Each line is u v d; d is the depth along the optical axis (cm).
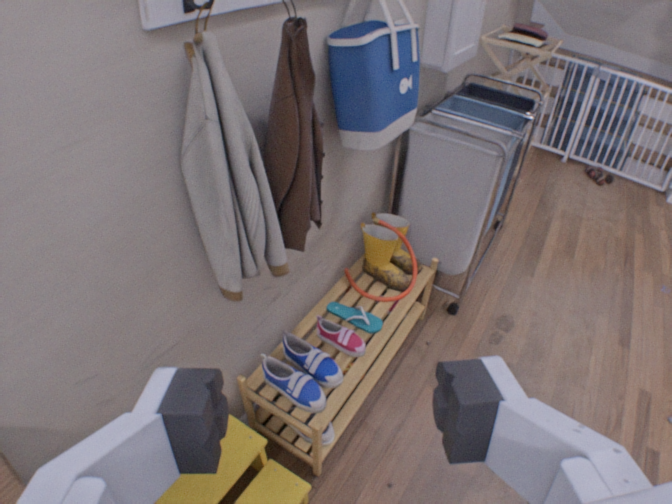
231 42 67.1
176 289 79.9
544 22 367.3
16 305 51.1
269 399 110.8
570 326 170.8
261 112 81.4
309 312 135.6
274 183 82.7
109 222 60.6
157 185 66.2
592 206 247.8
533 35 202.9
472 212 144.4
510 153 131.0
